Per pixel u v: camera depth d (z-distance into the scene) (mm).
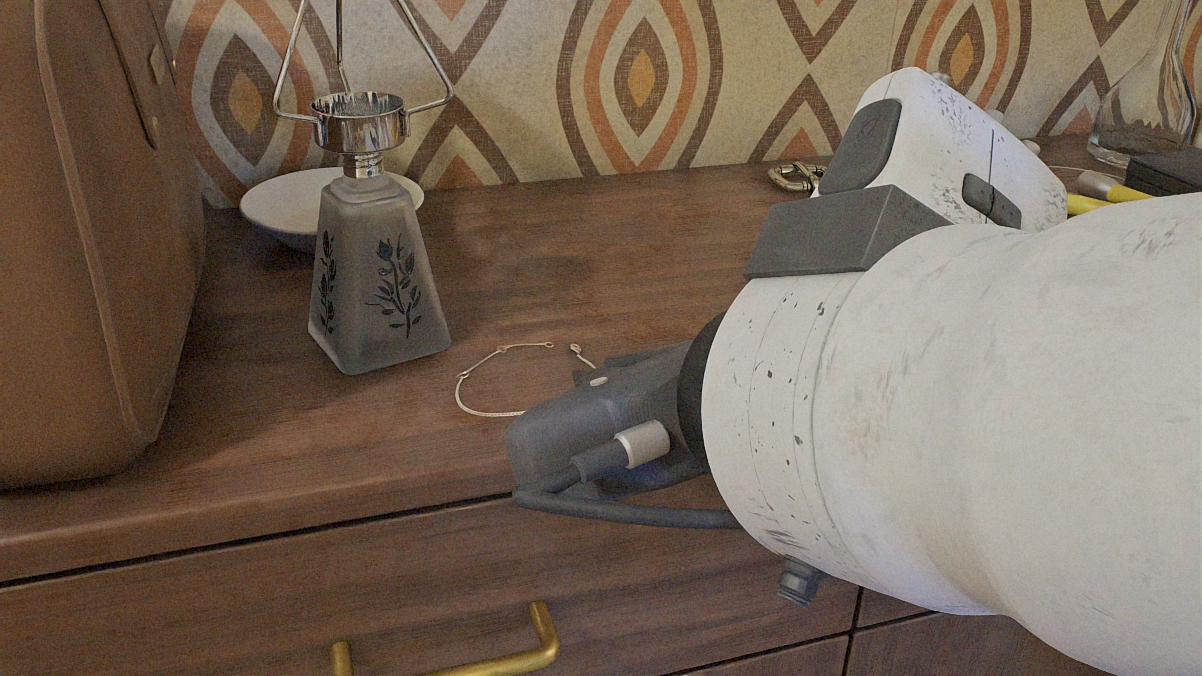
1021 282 172
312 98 637
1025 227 261
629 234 628
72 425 371
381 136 435
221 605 410
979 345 172
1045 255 173
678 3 683
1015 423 161
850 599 534
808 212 242
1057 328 159
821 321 215
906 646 570
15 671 394
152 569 391
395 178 640
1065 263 167
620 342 506
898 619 562
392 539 421
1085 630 161
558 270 579
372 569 425
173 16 591
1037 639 608
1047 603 165
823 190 259
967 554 180
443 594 444
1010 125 819
